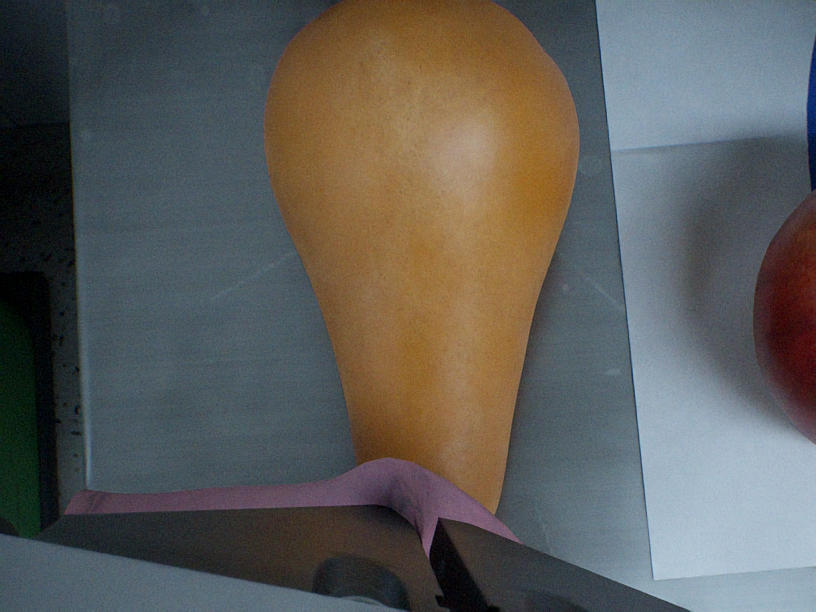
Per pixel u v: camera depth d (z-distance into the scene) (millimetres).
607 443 288
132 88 296
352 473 154
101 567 80
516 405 289
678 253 292
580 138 295
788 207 293
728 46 297
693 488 286
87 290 291
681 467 287
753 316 262
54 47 936
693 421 288
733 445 287
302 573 97
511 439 288
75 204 294
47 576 77
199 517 112
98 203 293
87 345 290
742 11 298
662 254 292
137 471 287
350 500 151
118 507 226
